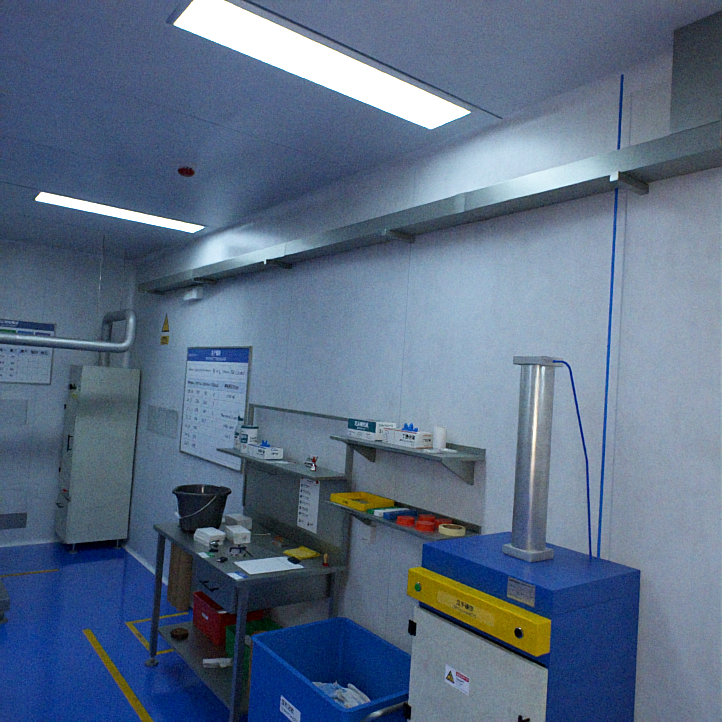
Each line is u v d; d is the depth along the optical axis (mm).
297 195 3916
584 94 2337
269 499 3936
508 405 2530
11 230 5564
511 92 2386
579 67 2172
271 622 3705
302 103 2603
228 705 3000
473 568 1969
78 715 3213
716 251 1928
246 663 3351
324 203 3786
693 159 1876
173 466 5428
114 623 4391
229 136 3018
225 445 4600
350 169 3371
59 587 5022
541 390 2054
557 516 2305
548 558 2056
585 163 2133
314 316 3773
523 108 2513
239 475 4402
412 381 3011
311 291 3824
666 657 1950
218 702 3431
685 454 1953
